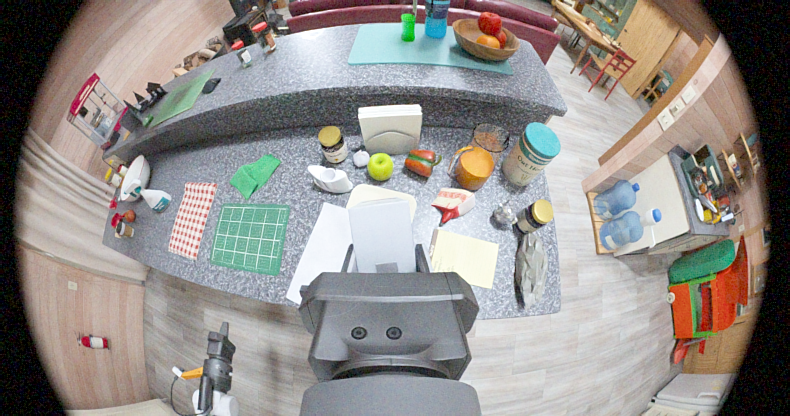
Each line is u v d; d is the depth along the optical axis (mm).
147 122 613
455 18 1296
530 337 1282
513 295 552
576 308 1310
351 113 698
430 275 145
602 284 1343
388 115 549
